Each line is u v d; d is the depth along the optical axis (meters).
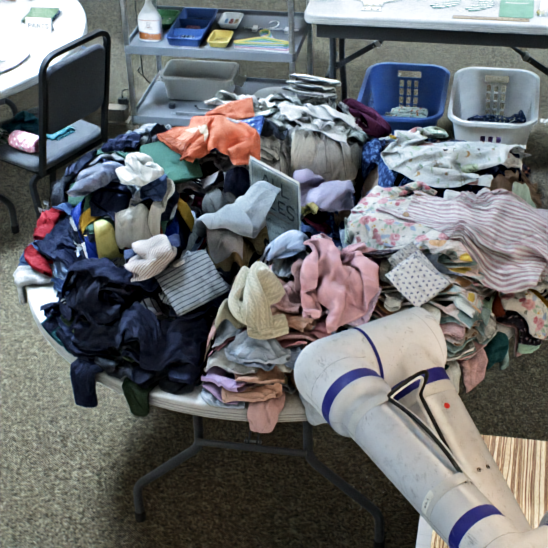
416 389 2.302
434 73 5.961
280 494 3.969
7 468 4.106
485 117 5.903
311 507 3.918
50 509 3.944
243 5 7.357
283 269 3.317
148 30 5.680
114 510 3.932
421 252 3.288
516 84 5.912
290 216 3.645
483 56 6.668
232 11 5.953
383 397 2.210
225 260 3.483
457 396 2.334
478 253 3.423
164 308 3.348
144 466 4.095
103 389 4.432
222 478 4.038
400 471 2.095
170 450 4.156
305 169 3.920
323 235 3.321
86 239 3.551
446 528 1.992
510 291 3.386
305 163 3.938
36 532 3.862
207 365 3.227
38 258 3.682
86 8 7.389
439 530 2.012
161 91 6.081
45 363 4.566
